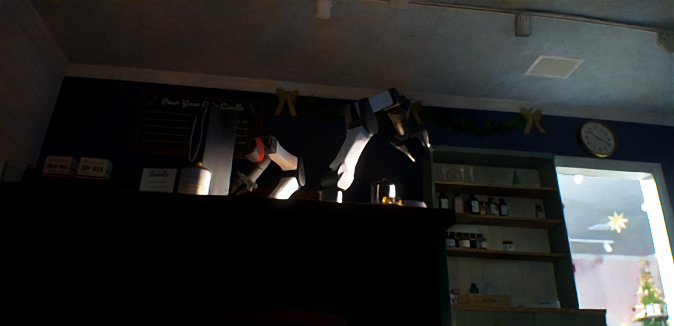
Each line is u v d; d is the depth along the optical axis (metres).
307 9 3.014
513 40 3.260
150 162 3.448
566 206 6.645
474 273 3.360
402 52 3.406
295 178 1.817
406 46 3.341
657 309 5.552
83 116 3.535
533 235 3.536
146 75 3.707
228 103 3.709
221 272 1.298
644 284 8.595
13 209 1.137
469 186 3.447
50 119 3.492
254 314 0.812
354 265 1.349
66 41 3.375
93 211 1.125
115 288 1.248
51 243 1.274
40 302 1.208
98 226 1.259
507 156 3.545
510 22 3.089
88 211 1.127
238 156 3.523
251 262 1.318
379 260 1.364
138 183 3.166
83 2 2.990
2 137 2.896
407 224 1.170
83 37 3.332
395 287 1.338
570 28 3.127
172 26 3.207
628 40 3.214
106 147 3.456
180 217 1.156
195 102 3.678
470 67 3.566
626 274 9.491
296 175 1.829
